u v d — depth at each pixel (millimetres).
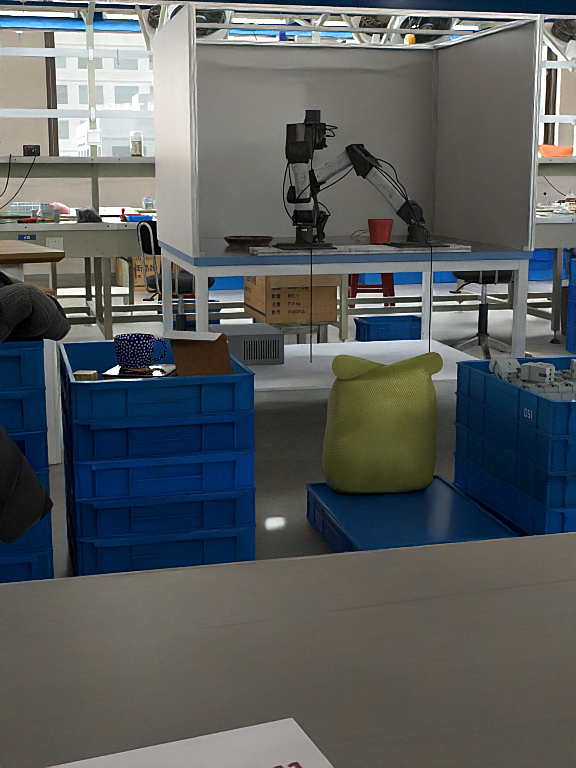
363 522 2908
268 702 263
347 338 6212
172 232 4329
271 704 262
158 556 2561
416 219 4059
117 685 271
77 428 2467
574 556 361
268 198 4936
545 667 281
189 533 2552
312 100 4900
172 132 4196
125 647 293
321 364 4523
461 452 3227
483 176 4548
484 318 5979
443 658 286
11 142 9340
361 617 312
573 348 6166
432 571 348
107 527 2525
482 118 4531
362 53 4913
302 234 3985
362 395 3092
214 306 7121
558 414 2688
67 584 337
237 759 236
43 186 9471
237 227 4928
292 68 4854
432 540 2766
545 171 6969
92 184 6293
